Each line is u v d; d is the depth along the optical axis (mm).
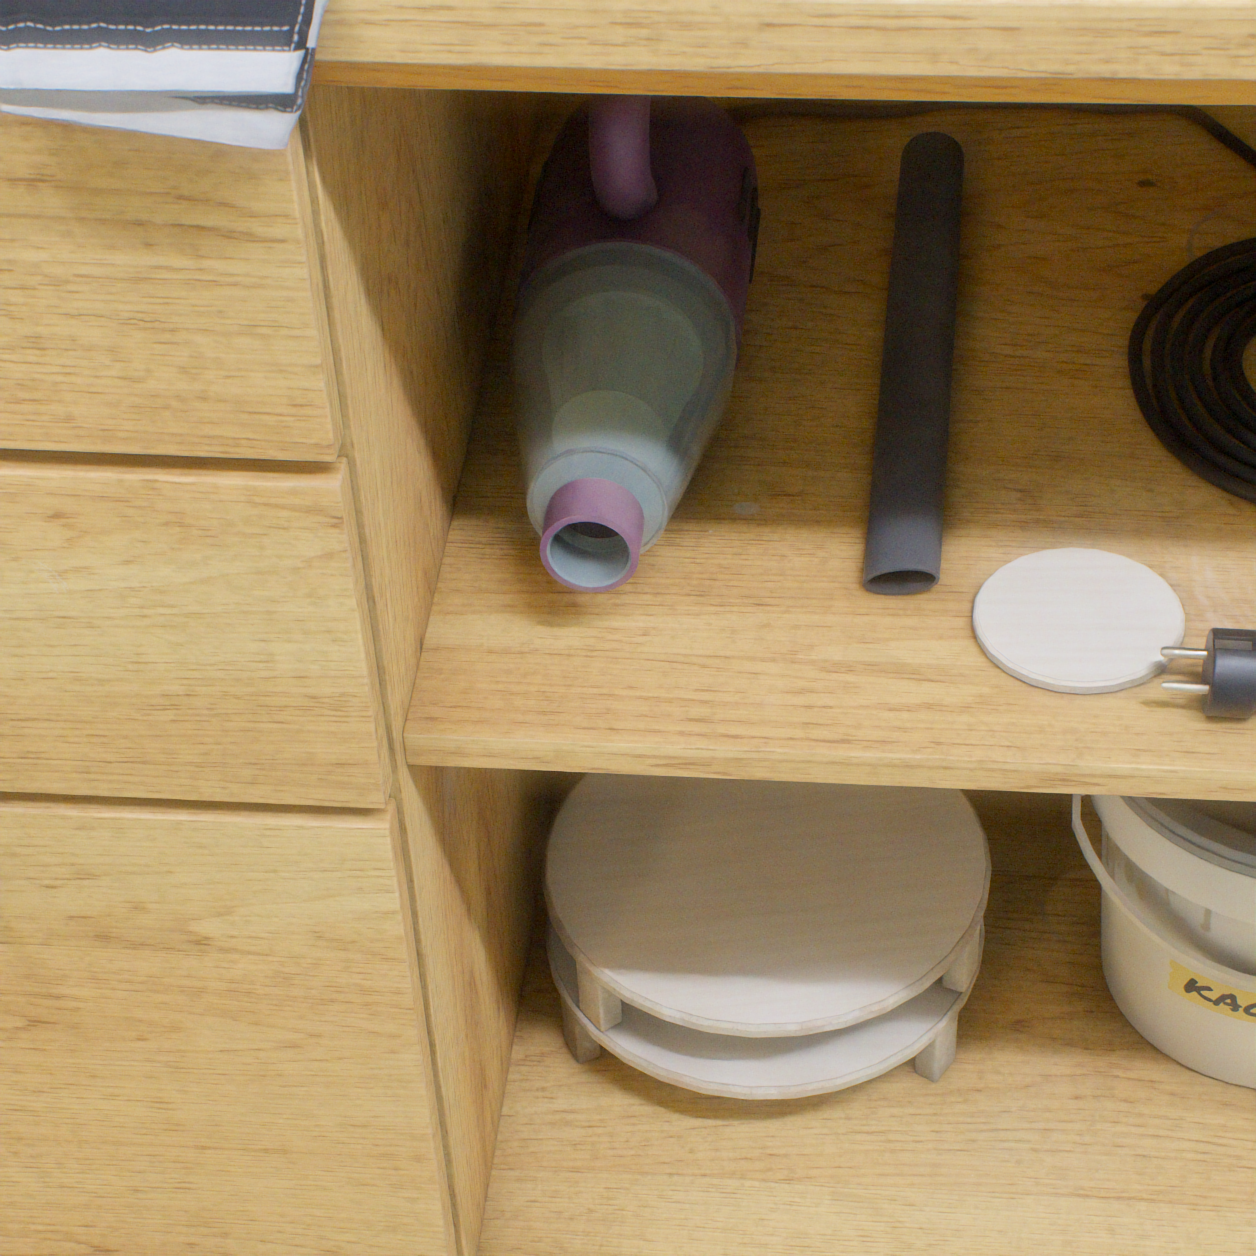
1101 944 1570
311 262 977
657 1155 1491
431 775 1247
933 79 920
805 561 1240
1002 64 881
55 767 1160
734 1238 1452
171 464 1050
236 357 1002
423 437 1191
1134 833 1415
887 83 923
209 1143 1332
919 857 1501
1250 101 916
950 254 1363
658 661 1197
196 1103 1311
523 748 1169
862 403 1319
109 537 1067
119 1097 1313
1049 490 1269
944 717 1167
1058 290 1377
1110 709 1167
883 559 1217
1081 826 1449
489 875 1434
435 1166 1330
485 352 1348
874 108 1485
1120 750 1150
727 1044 1478
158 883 1205
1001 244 1406
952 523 1255
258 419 1020
